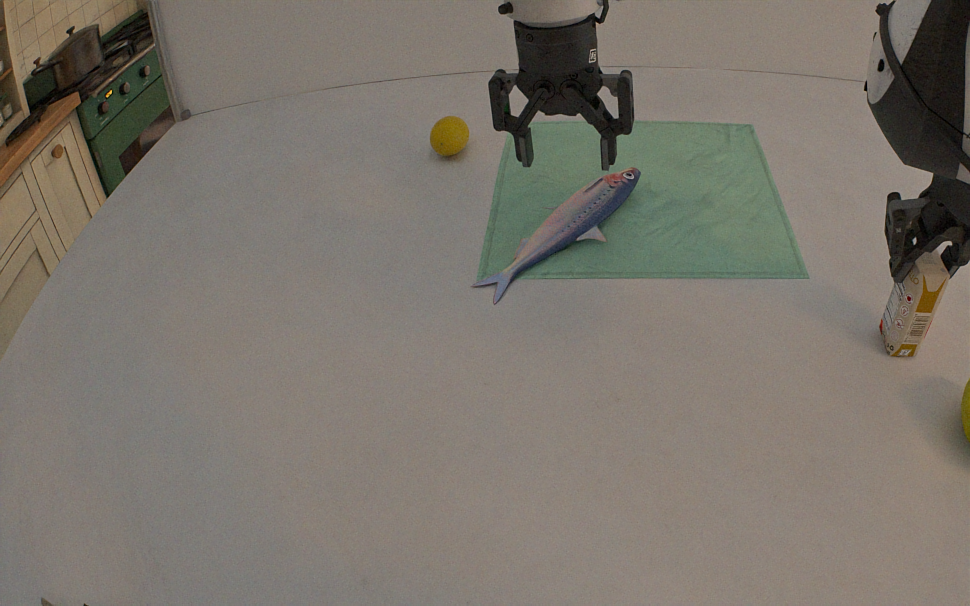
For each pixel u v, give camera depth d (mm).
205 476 465
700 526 438
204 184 849
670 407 521
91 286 676
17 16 1033
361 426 512
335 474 475
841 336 571
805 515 437
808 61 1023
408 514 450
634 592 402
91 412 509
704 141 845
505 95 586
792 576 401
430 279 650
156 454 477
